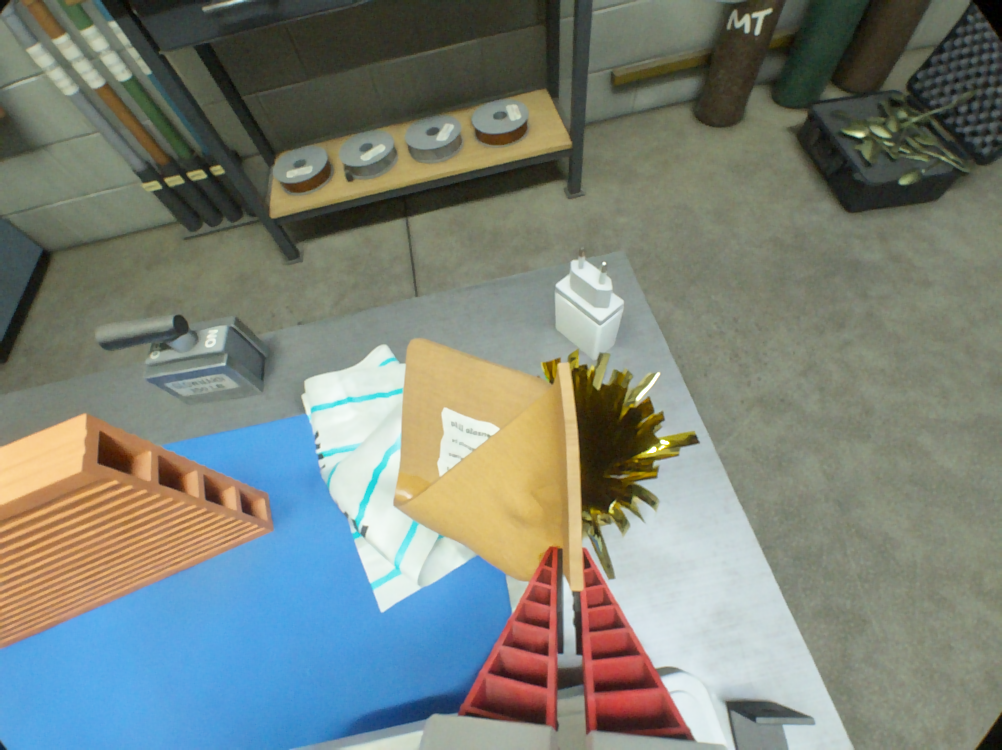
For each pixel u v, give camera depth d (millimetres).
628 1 1510
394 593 277
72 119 1503
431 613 271
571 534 114
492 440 171
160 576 296
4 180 1627
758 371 1237
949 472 1050
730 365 1256
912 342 1220
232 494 280
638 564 272
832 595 963
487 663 109
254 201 1448
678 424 312
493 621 264
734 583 261
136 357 1561
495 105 1547
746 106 1798
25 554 213
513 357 355
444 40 1509
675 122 1805
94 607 295
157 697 267
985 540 974
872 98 1546
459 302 389
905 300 1284
